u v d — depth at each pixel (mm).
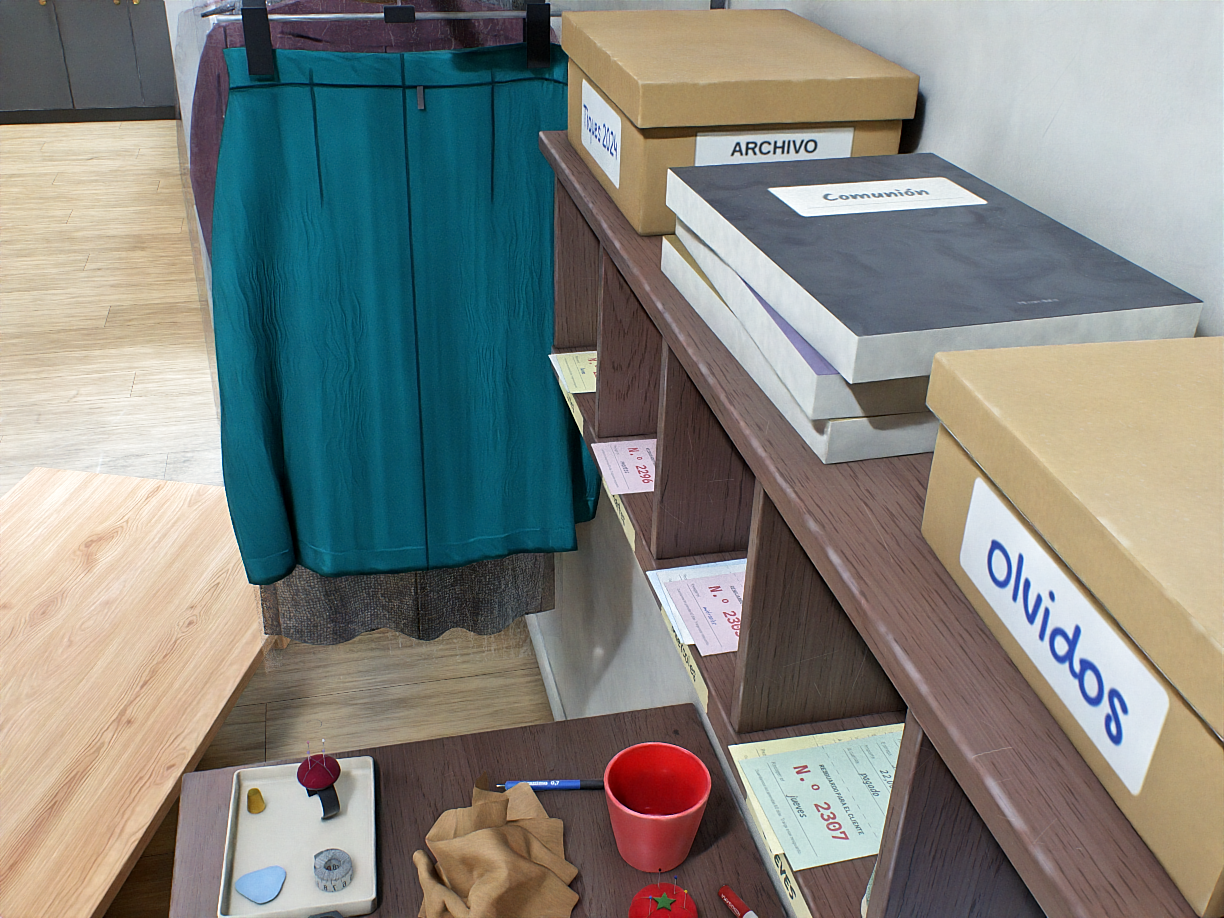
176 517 2563
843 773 628
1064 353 447
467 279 1312
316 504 1398
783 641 626
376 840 1265
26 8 6082
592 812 1308
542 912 1172
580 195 858
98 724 2013
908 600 444
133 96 6402
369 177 1234
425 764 1363
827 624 627
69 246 4852
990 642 424
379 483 1406
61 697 2067
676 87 729
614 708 1955
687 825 1198
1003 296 530
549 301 1337
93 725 2010
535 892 1164
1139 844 345
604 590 1947
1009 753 376
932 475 464
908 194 655
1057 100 646
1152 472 372
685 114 739
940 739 392
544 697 2592
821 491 509
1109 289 541
